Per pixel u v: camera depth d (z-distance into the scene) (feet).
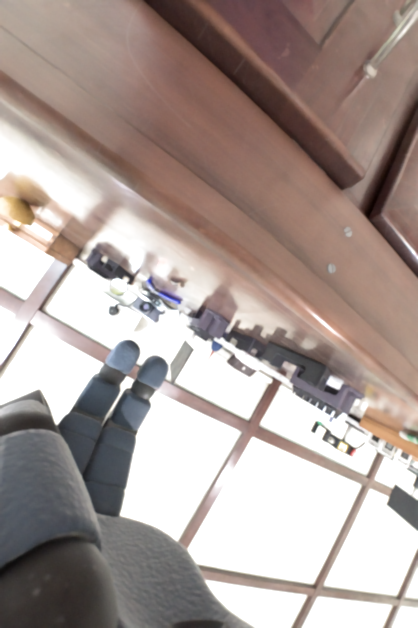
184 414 2.670
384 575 4.058
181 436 2.657
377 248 0.446
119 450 0.238
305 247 0.385
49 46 0.256
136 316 2.315
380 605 4.065
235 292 0.433
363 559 3.822
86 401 0.249
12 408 0.166
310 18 0.340
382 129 0.387
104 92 0.279
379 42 0.386
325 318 0.330
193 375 2.695
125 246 0.618
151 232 0.373
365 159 0.372
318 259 0.395
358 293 0.429
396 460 1.034
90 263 1.304
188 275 0.523
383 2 0.390
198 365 2.711
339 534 3.556
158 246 0.431
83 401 0.248
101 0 0.272
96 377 0.267
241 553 2.972
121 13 0.281
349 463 3.586
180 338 2.638
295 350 0.627
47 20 0.253
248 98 0.347
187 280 0.582
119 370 0.280
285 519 3.196
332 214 0.405
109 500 0.188
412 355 0.493
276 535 3.154
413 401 0.426
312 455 3.224
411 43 0.419
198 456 2.729
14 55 0.197
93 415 0.254
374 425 1.202
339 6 0.372
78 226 0.752
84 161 0.252
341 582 3.657
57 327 2.170
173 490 2.644
